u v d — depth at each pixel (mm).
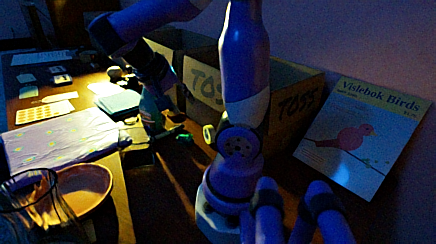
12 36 3804
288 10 709
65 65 1207
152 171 566
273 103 501
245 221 361
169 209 474
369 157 538
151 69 411
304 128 704
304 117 667
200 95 675
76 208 456
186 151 639
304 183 555
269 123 518
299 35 706
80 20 1589
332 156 583
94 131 695
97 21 294
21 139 644
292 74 705
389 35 535
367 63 587
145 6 278
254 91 293
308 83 578
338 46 628
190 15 275
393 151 517
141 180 539
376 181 516
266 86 303
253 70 279
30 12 2870
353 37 594
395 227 657
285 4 710
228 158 350
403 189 611
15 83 981
